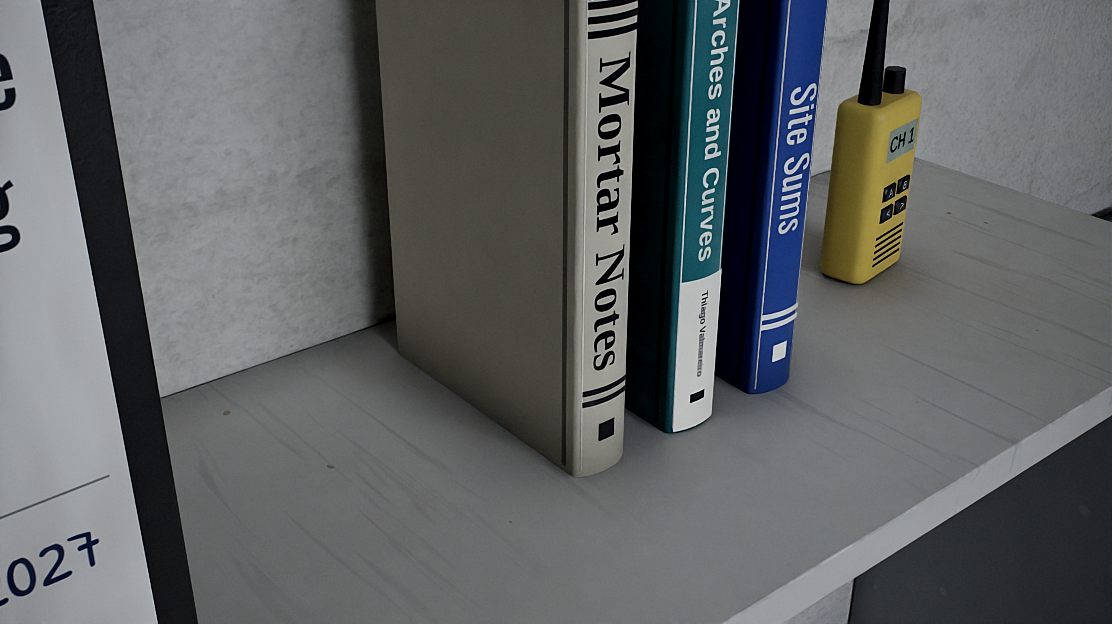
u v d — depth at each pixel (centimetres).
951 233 85.3
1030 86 111.0
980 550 109.9
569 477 59.4
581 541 55.0
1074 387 67.1
